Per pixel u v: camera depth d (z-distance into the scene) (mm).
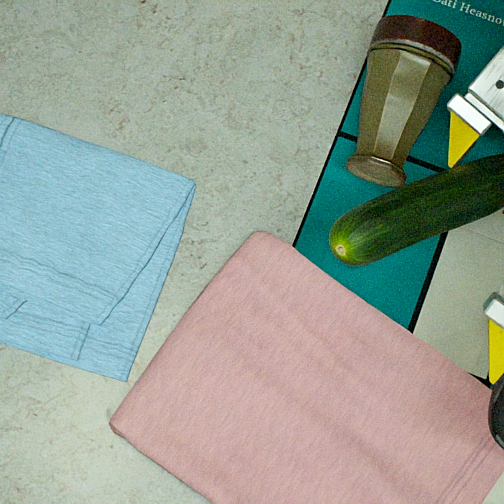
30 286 755
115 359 751
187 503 726
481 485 722
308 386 736
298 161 796
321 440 718
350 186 789
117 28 829
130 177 777
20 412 745
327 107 808
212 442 728
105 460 735
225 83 815
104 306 756
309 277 753
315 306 753
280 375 737
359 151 762
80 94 814
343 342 745
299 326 751
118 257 766
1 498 728
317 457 718
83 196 773
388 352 741
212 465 720
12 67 821
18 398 748
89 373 753
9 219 769
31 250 763
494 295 607
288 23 829
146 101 811
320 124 804
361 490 710
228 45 824
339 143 799
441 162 794
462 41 822
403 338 740
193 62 820
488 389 731
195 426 730
